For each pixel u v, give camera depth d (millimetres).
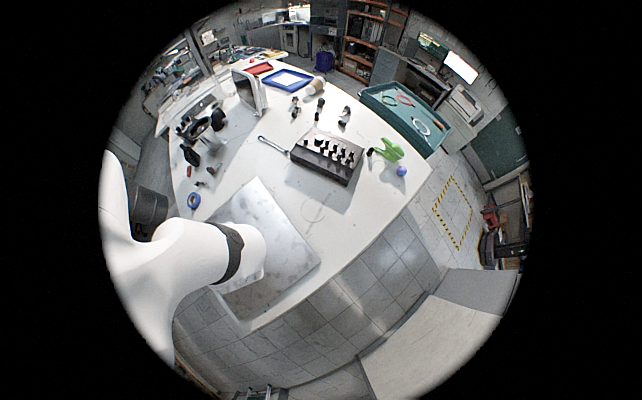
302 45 1898
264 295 295
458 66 535
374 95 545
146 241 1020
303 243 333
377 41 1098
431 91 1280
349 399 558
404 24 582
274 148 422
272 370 744
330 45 1569
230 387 524
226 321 888
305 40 1793
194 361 596
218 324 867
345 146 389
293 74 561
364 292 1009
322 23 1200
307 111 472
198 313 874
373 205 377
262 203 357
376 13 648
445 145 1356
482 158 1134
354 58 1425
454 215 1194
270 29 1436
